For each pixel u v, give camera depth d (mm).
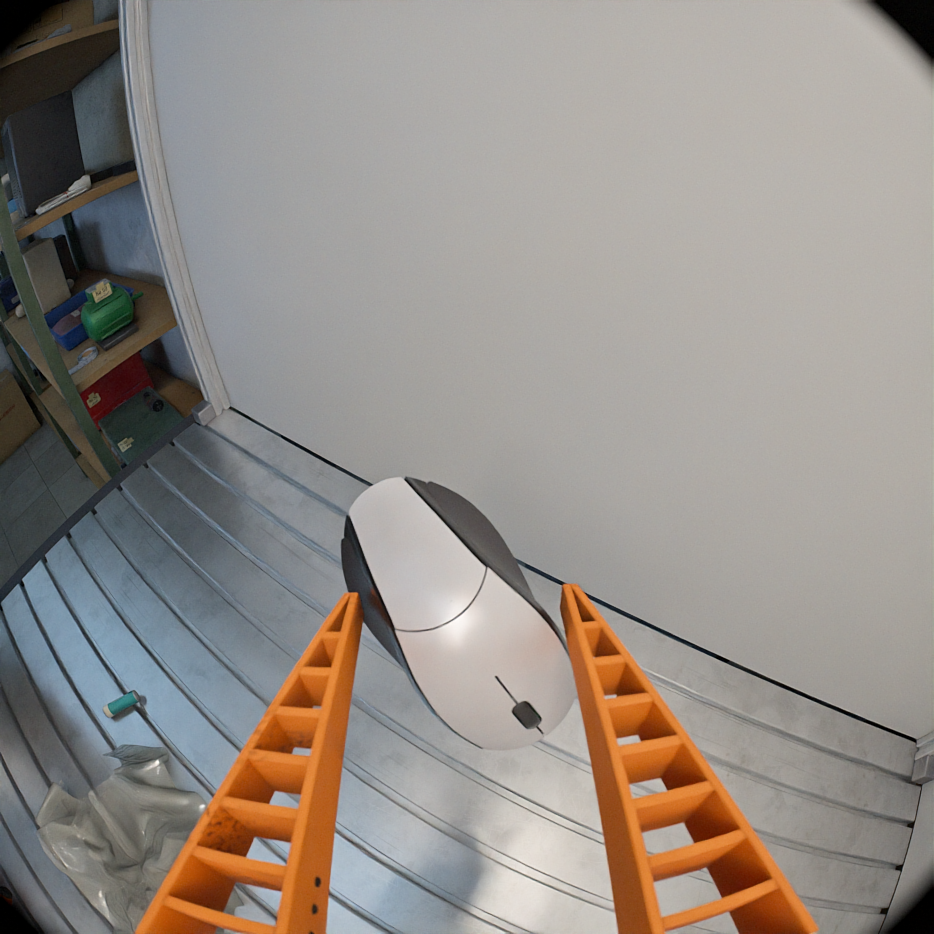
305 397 572
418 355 419
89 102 713
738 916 55
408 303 385
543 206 269
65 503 1587
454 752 387
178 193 452
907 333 177
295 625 473
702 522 356
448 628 116
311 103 291
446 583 121
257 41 262
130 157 784
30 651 400
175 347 1247
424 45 222
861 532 267
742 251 218
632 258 261
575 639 121
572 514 439
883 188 141
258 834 80
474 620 117
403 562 127
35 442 1864
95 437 800
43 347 617
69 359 821
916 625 266
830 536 287
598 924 263
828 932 191
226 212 430
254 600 490
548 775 370
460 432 454
